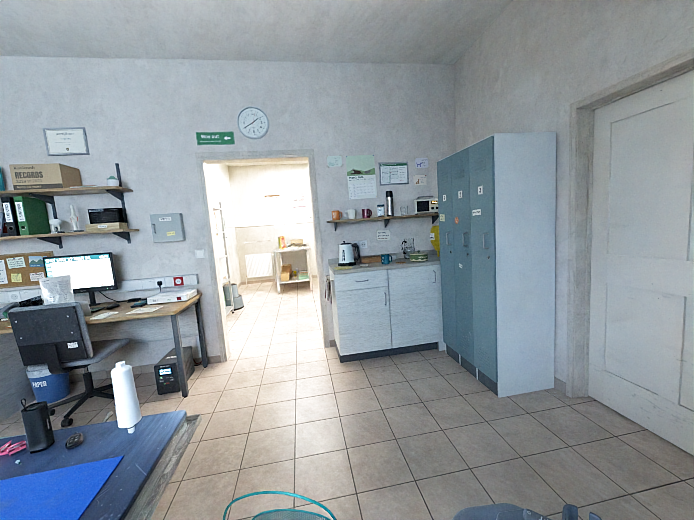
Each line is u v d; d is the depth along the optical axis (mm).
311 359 2941
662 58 1401
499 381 2096
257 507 1404
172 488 1545
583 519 1244
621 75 1577
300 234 7561
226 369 2857
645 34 1458
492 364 2112
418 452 1667
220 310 2976
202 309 2950
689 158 1420
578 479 1430
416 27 2492
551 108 2014
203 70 2739
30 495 643
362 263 2998
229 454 1754
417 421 1924
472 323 2320
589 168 1872
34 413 770
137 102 2675
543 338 2122
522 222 2000
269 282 7494
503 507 553
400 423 1916
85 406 2385
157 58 2662
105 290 2608
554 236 2053
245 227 7318
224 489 1516
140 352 2892
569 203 1928
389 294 2758
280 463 1659
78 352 2105
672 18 1352
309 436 1857
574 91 1842
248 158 2877
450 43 2755
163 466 760
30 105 2543
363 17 2325
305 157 2983
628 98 1650
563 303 2058
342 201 3076
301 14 2244
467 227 2270
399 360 2786
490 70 2576
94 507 606
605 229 1838
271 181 7313
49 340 2056
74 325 2064
